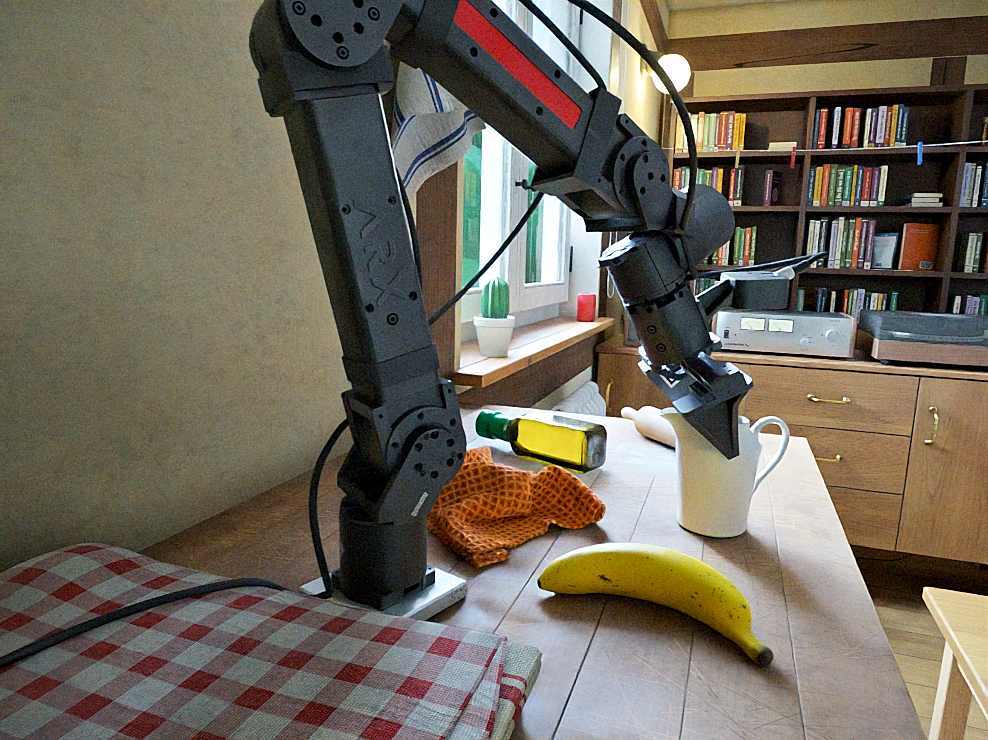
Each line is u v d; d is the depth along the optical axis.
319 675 0.313
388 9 0.358
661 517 0.629
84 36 0.447
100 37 0.459
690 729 0.341
